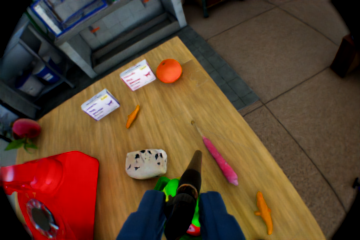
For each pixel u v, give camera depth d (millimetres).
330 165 946
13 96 1845
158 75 439
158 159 337
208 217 63
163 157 340
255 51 1544
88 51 2134
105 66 2004
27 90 1846
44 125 543
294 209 252
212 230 56
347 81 1148
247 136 333
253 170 301
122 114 456
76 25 1549
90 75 2027
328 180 912
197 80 438
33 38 1670
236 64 1532
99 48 2351
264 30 1646
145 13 2242
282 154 1069
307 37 1455
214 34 1820
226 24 1850
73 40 1808
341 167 917
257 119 1232
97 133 450
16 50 1452
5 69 1512
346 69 1092
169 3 1885
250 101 1312
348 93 1106
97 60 2183
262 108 1261
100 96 423
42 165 244
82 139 456
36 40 1718
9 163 1382
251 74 1434
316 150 1014
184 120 392
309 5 1662
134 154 357
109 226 323
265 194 276
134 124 428
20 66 1596
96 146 430
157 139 388
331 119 1069
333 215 813
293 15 1644
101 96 422
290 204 257
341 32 1373
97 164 387
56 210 276
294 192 264
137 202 332
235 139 337
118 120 450
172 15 2069
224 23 1868
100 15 1554
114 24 2186
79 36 2057
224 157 327
